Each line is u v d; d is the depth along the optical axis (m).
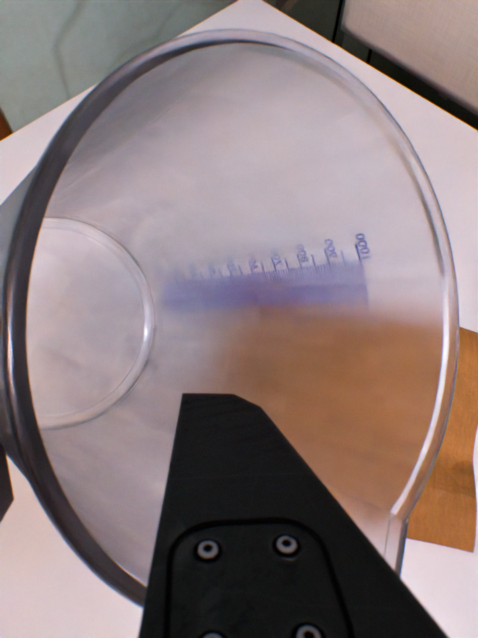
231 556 0.059
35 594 0.283
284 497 0.069
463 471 0.308
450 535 0.287
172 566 0.058
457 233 0.396
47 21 0.663
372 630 0.051
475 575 0.285
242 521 0.064
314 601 0.054
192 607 0.053
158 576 0.056
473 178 0.422
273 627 0.051
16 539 0.296
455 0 0.442
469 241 0.392
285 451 0.079
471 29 0.447
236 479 0.072
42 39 0.675
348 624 0.051
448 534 0.287
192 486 0.071
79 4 0.677
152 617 0.051
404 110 0.460
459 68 0.479
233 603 0.053
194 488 0.070
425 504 0.295
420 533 0.291
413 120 0.454
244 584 0.056
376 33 0.526
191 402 0.093
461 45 0.463
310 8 1.009
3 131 0.740
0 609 0.279
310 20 1.034
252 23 0.521
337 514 0.066
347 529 0.064
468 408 0.318
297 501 0.068
